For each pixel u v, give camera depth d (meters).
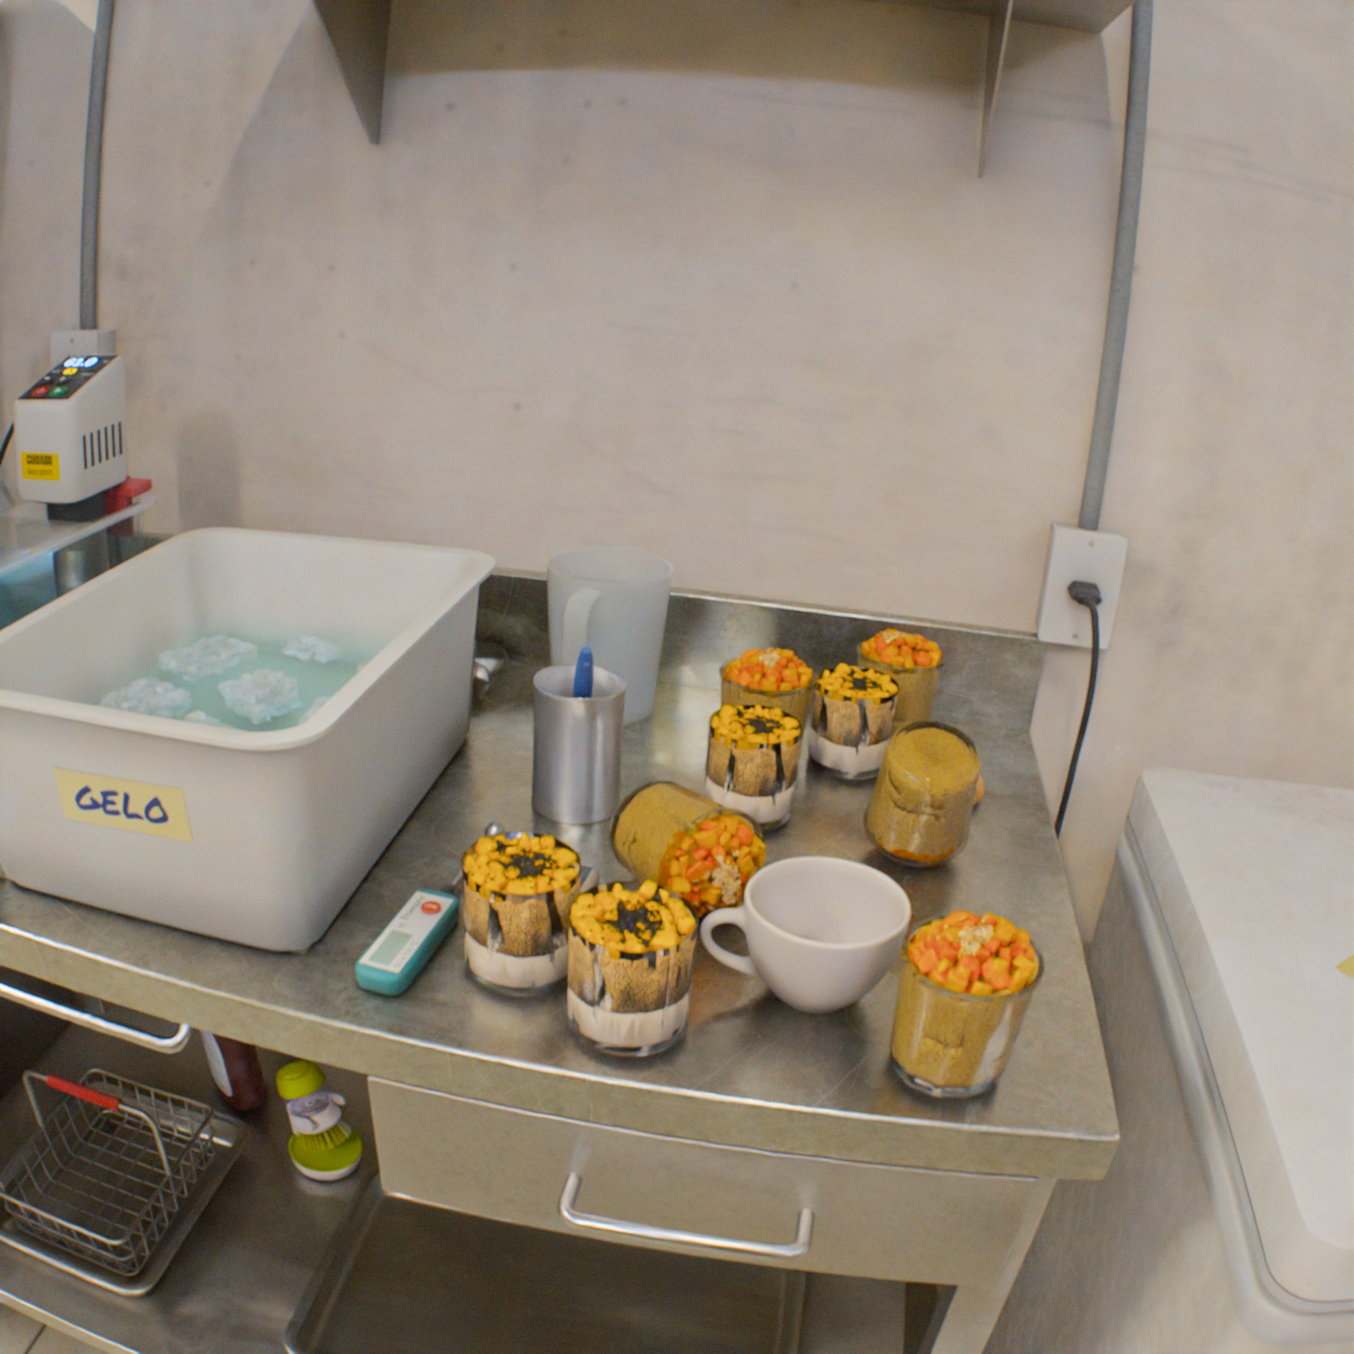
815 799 1.008
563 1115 0.672
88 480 0.970
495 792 0.975
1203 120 0.960
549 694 0.900
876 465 1.143
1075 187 1.010
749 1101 0.647
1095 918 1.287
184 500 1.274
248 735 0.656
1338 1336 0.537
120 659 0.923
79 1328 0.983
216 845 0.698
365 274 1.147
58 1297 1.015
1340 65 0.905
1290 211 0.975
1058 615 1.122
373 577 1.040
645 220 1.088
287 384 1.204
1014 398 1.096
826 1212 0.676
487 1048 0.671
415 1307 1.117
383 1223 1.230
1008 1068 0.682
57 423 0.925
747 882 0.815
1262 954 0.790
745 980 0.758
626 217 1.090
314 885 0.727
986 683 1.172
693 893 0.795
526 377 1.164
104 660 0.898
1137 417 1.082
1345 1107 0.622
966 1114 0.641
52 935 0.709
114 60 1.086
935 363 1.097
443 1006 0.704
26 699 0.670
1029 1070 0.680
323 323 1.173
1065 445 1.105
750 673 1.016
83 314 1.183
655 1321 1.137
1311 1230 0.528
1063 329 1.063
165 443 1.251
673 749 1.080
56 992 1.507
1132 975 0.987
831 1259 0.693
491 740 1.067
